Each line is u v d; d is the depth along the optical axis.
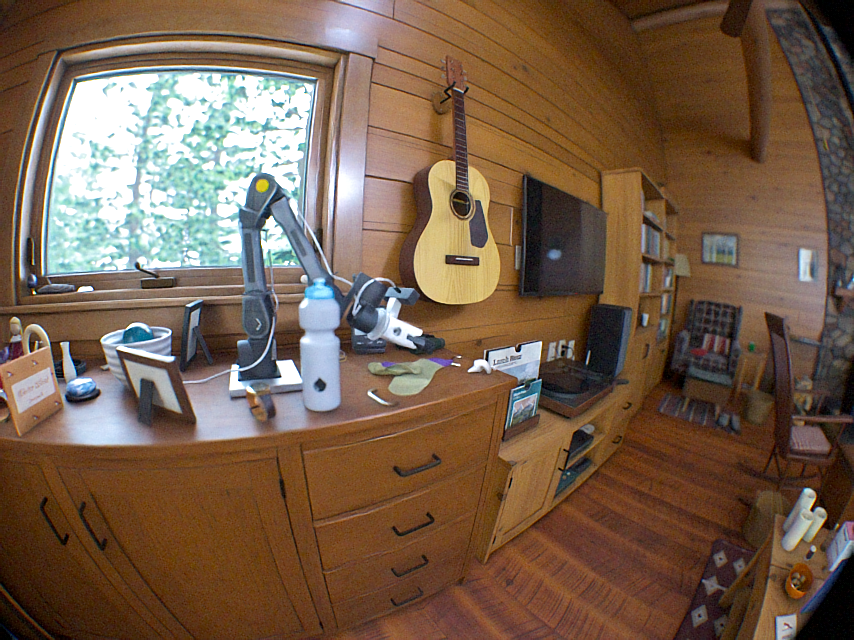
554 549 0.965
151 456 0.328
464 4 1.043
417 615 0.714
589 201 1.723
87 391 0.382
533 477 0.989
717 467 1.128
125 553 0.297
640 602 0.543
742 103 1.586
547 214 1.346
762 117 1.005
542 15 1.355
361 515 0.559
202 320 0.751
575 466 1.393
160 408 0.411
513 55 1.240
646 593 0.571
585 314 1.841
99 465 0.287
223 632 0.403
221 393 0.544
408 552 0.654
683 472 1.223
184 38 0.557
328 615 0.554
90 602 0.204
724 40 1.371
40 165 0.419
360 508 0.557
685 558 0.639
